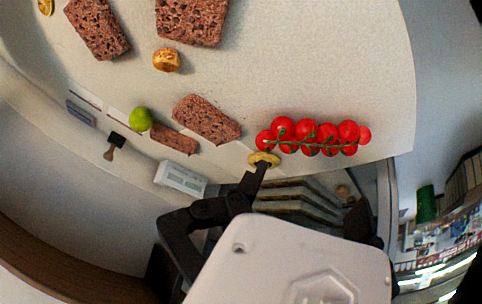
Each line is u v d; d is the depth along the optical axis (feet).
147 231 1.635
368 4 0.252
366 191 2.042
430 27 1.122
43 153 1.154
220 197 0.349
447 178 4.217
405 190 7.157
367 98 0.501
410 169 5.175
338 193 1.902
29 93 1.066
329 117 0.656
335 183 1.944
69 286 0.575
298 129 0.676
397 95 0.422
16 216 0.765
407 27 1.572
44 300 0.543
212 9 0.381
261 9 0.389
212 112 0.796
